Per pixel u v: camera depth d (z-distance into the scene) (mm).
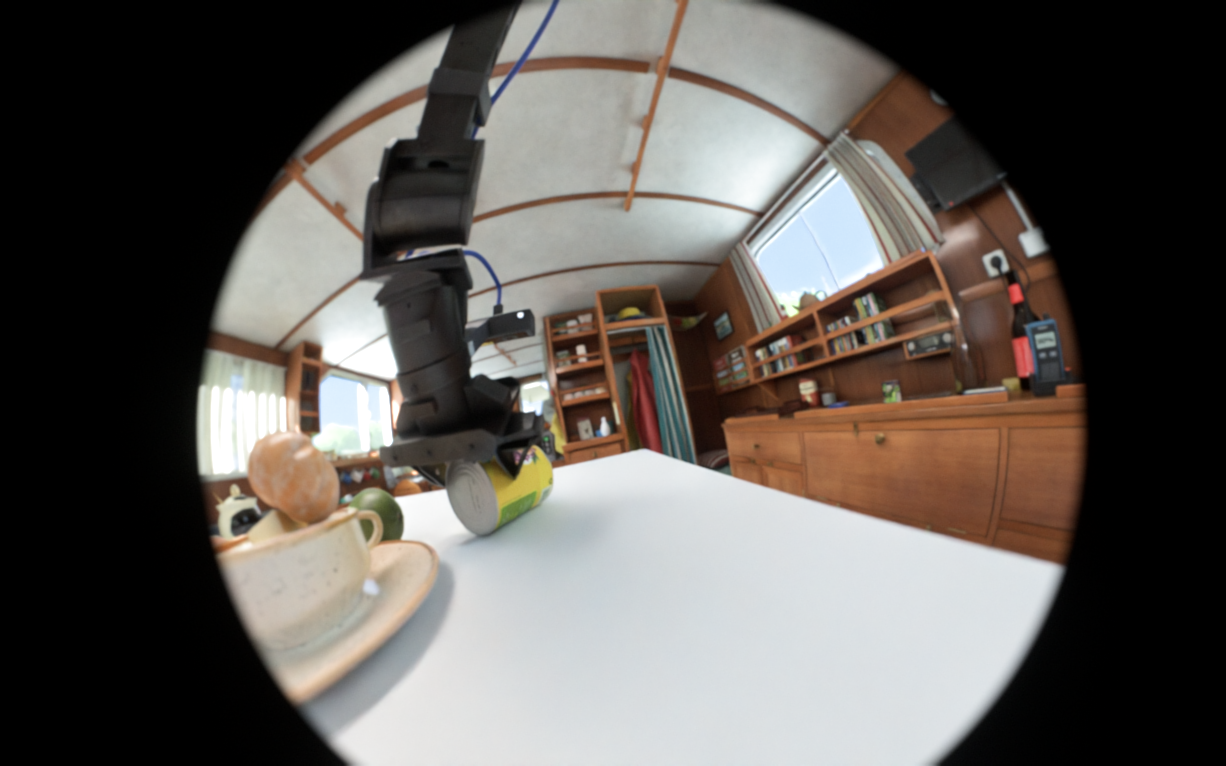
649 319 1665
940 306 323
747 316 1522
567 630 66
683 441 1701
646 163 616
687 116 369
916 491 334
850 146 266
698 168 653
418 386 106
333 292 431
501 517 176
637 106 322
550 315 1943
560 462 2011
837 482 632
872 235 452
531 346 2492
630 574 103
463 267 108
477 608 75
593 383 2024
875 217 395
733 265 1353
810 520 104
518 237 906
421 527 201
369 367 1267
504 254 993
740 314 1590
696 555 109
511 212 716
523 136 351
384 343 1132
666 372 1689
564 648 57
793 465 856
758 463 1102
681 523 152
